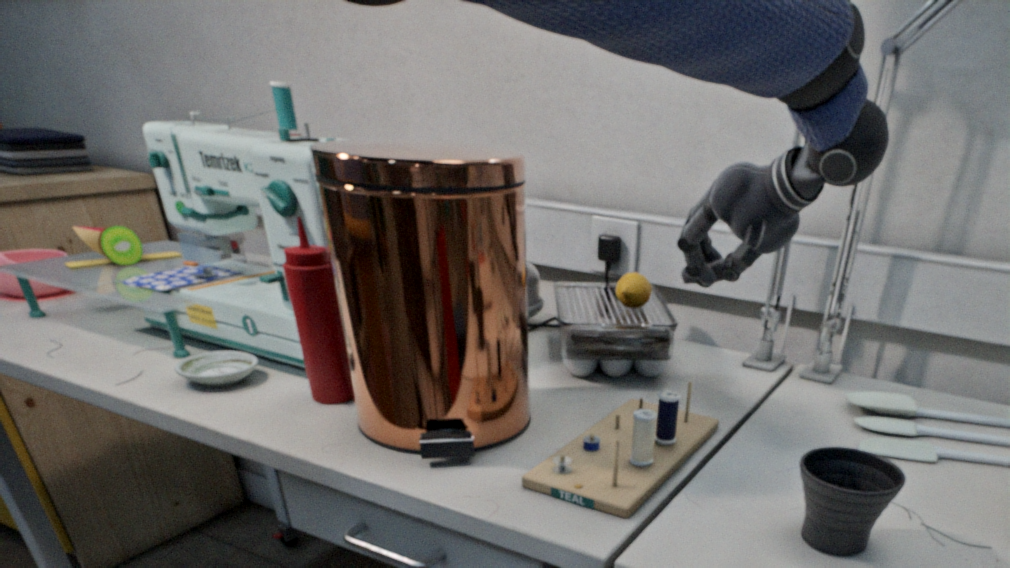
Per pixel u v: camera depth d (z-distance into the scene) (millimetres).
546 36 1085
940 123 919
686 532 670
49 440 1573
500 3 429
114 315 1120
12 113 1735
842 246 957
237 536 1933
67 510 1650
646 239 1131
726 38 521
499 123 1187
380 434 776
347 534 763
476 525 681
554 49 1089
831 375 1039
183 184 972
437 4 1136
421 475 736
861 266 1009
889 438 863
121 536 1784
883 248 993
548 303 1315
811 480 613
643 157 1109
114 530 1763
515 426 813
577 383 980
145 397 863
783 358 1099
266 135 906
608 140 1120
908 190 971
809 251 1030
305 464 756
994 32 852
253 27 1310
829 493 604
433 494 704
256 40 1321
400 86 1235
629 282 979
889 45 817
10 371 952
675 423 786
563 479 715
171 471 1851
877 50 911
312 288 794
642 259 1150
